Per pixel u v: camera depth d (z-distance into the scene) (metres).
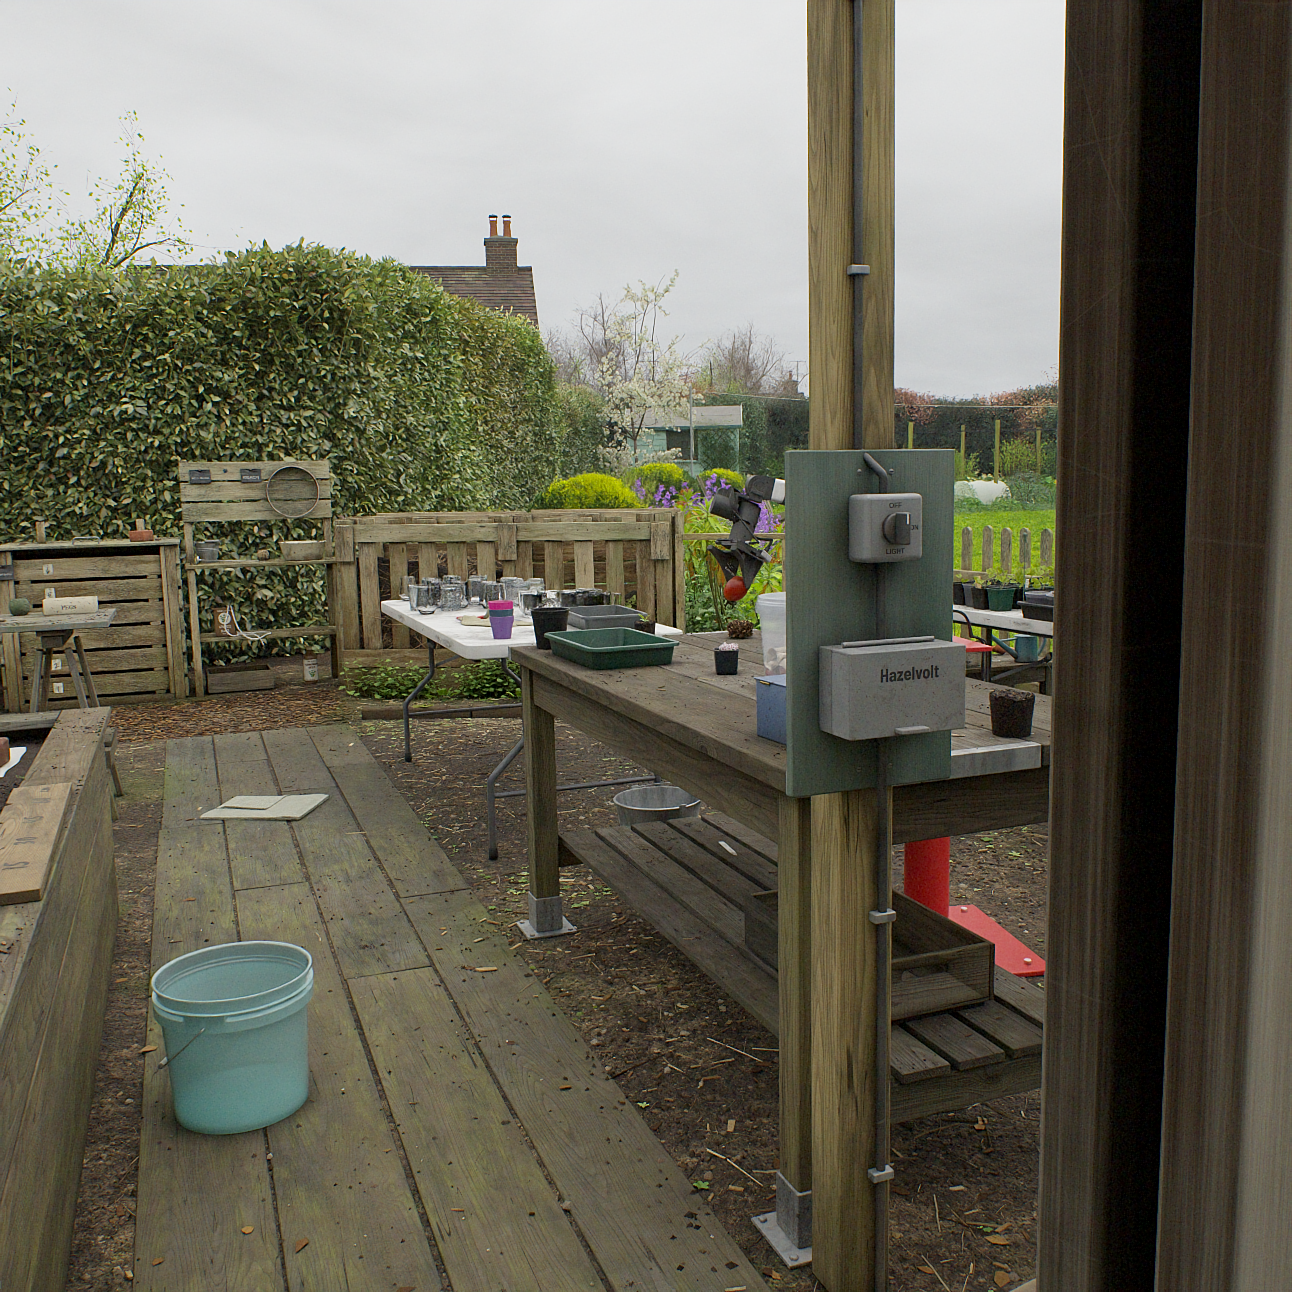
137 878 3.909
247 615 8.929
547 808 3.310
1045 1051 0.220
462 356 12.717
